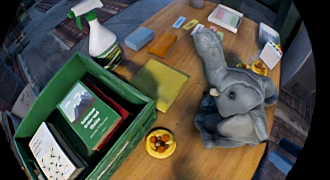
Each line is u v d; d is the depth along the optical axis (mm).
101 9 2219
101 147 317
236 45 543
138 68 502
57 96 397
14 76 1202
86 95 371
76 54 399
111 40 424
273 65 443
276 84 433
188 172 323
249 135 230
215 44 195
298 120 987
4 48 1679
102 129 321
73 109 351
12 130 585
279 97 1171
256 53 518
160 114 414
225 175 304
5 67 994
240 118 218
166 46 500
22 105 771
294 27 1037
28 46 2020
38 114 342
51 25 2255
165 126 395
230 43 549
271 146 928
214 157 337
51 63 1631
